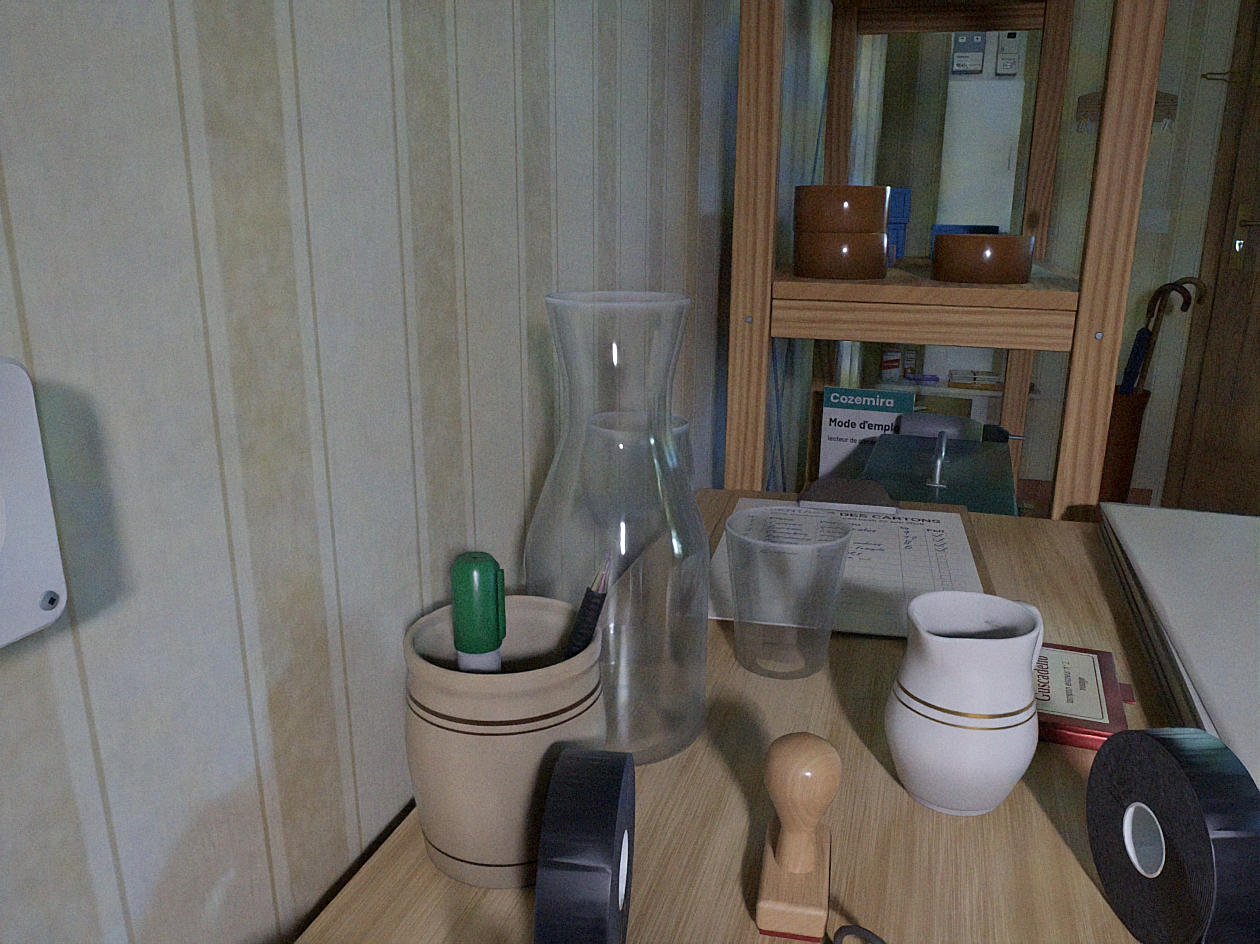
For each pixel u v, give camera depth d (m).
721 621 0.672
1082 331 0.905
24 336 0.259
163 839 0.328
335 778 0.428
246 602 0.359
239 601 0.356
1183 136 3.245
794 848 0.387
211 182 0.322
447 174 0.476
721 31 0.999
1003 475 1.215
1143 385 3.251
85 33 0.268
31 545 0.222
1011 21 1.519
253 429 0.354
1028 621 0.451
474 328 0.520
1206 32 3.144
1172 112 3.222
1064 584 0.746
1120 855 0.386
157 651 0.318
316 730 0.411
